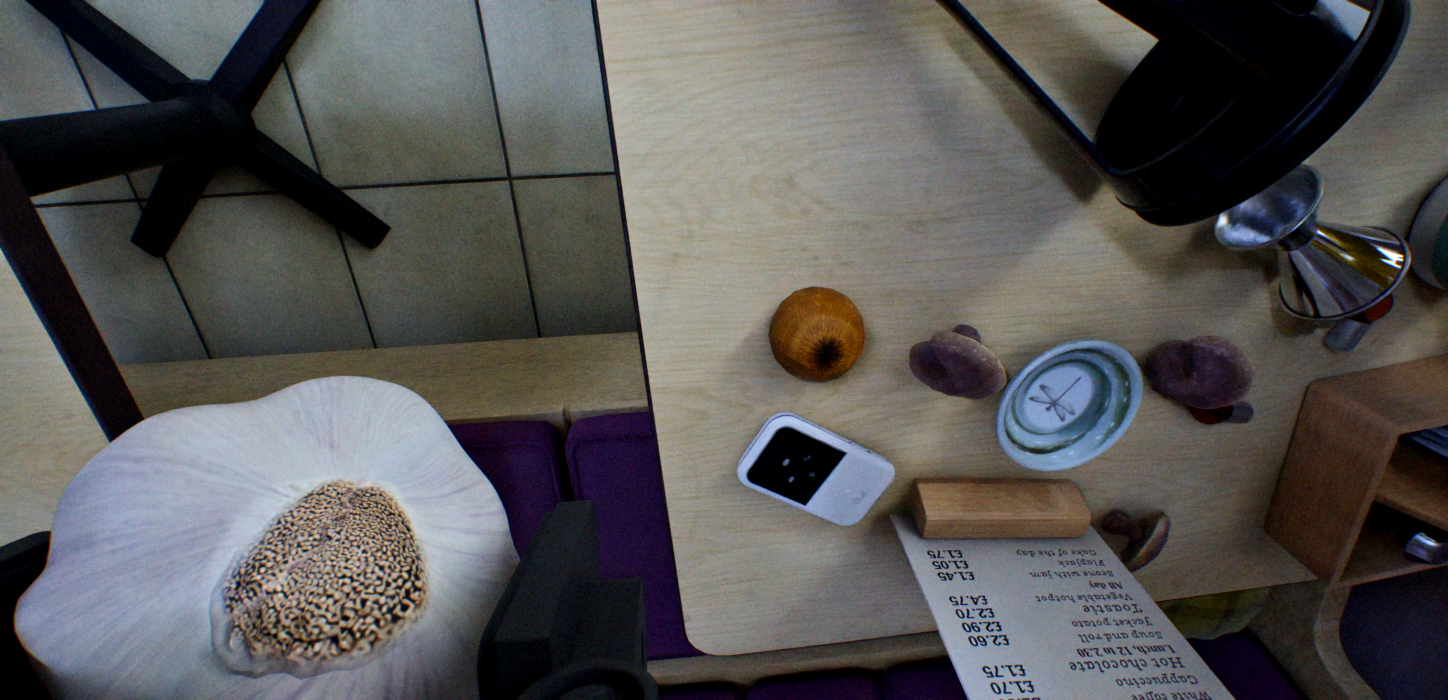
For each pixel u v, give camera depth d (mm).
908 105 323
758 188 335
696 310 364
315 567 73
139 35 886
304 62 922
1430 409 382
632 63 303
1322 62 218
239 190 995
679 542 443
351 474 85
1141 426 433
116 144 712
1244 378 365
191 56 905
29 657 69
